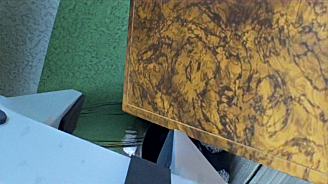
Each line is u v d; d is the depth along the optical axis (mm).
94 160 102
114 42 634
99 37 612
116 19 605
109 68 665
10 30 526
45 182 85
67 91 170
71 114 154
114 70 674
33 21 536
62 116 147
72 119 162
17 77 584
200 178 127
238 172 544
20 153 91
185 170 128
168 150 158
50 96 155
